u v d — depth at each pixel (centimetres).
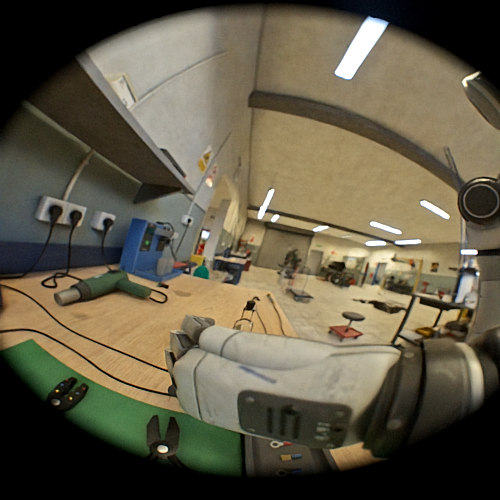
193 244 174.6
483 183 10.5
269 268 978.9
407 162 188.7
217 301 50.9
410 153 150.8
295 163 300.4
